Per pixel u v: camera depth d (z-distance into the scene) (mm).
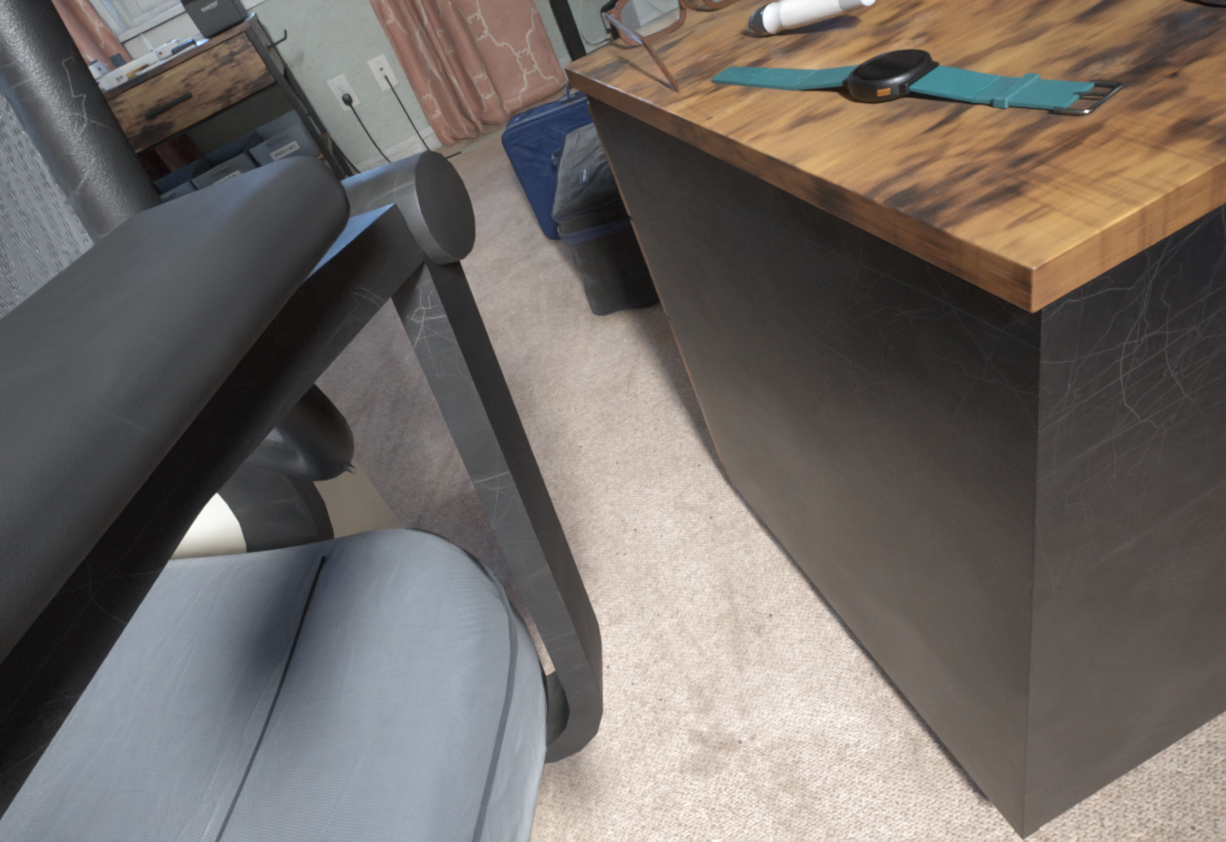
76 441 98
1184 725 512
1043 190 234
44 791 363
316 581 383
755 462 697
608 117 556
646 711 762
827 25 428
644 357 1235
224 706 357
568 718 338
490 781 295
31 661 104
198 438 137
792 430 530
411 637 322
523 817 318
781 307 424
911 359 312
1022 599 329
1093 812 564
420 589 342
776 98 374
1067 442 264
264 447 355
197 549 637
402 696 301
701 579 860
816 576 703
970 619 398
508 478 272
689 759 709
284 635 368
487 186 2182
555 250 1676
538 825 715
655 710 759
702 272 537
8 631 87
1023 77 286
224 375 125
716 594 837
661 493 988
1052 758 448
